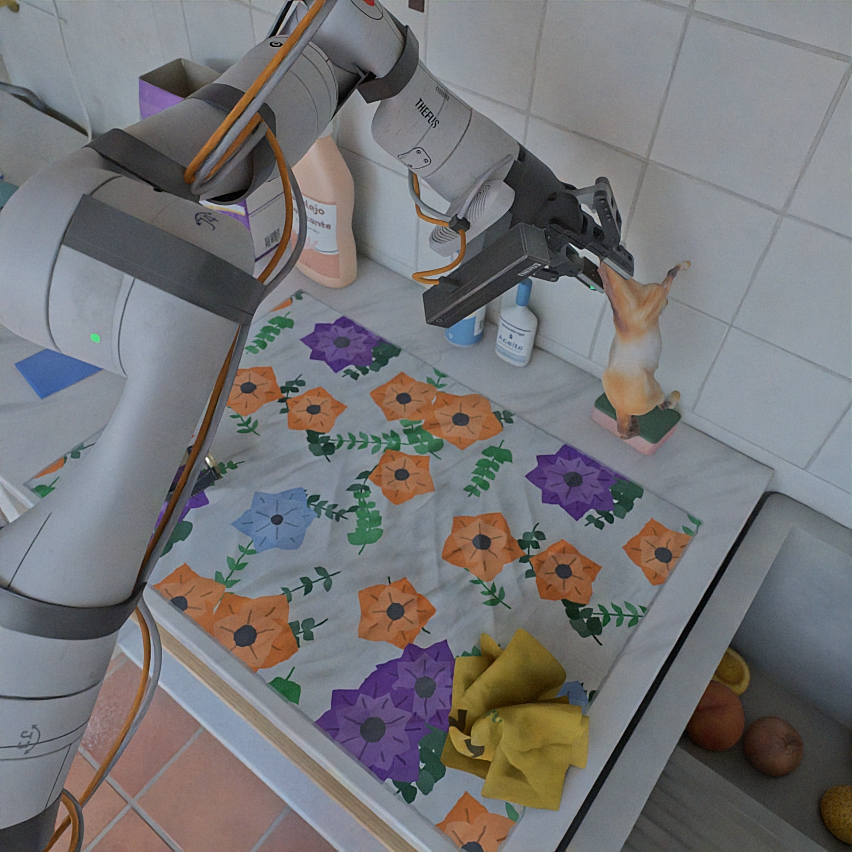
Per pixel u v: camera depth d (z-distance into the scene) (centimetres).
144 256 32.7
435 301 63.9
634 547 86.9
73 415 97.0
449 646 78.4
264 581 82.5
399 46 57.5
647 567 85.3
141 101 108.8
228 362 42.1
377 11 56.0
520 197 64.0
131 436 34.1
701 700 103.9
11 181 136.0
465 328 105.0
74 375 101.0
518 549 86.2
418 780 69.9
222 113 44.0
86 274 32.8
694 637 83.3
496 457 94.8
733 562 89.7
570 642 79.2
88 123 141.7
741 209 78.0
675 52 72.9
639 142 80.5
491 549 86.1
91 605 35.6
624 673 77.3
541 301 102.9
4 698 34.2
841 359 81.0
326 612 80.4
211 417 42.4
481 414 99.4
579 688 76.0
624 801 72.2
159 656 49.4
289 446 94.9
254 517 87.8
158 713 159.4
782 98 69.4
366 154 107.0
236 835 145.0
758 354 86.9
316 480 91.6
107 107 142.3
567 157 87.1
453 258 98.0
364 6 54.8
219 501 89.1
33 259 32.8
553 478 93.0
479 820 67.8
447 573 84.0
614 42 75.9
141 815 146.9
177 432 36.3
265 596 81.4
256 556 84.5
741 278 82.6
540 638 79.3
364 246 119.6
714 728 101.6
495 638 79.2
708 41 70.4
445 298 62.8
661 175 81.2
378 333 109.0
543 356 107.1
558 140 86.5
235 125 38.6
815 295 78.6
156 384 33.8
